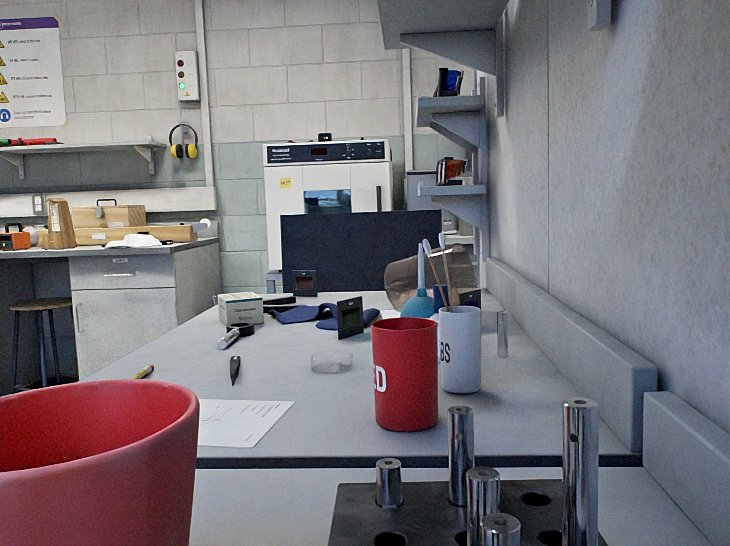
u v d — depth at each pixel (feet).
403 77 11.137
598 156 1.839
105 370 2.291
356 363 2.264
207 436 1.591
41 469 0.655
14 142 11.496
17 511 0.654
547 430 1.557
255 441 1.546
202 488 1.305
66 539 0.679
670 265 1.352
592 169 1.902
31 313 11.884
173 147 11.330
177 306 9.590
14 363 10.542
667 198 1.358
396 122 11.306
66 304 10.404
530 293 2.525
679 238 1.303
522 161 3.051
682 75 1.268
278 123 11.452
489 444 1.483
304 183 9.481
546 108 2.500
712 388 1.177
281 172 9.485
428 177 9.797
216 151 11.588
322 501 1.230
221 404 1.844
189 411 0.814
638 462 1.402
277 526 1.141
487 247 4.341
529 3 2.779
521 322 2.750
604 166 1.786
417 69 11.175
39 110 11.719
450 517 0.917
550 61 2.410
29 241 9.982
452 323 1.837
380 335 1.566
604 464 1.408
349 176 9.423
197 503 1.240
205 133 11.491
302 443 1.530
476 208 4.336
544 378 1.998
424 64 11.157
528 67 2.840
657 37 1.388
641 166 1.504
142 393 0.972
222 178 11.639
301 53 11.280
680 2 1.268
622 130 1.629
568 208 2.200
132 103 11.591
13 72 11.670
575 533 0.718
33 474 0.651
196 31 11.291
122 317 9.616
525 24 2.883
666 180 1.361
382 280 5.518
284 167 9.473
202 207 11.561
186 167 11.661
